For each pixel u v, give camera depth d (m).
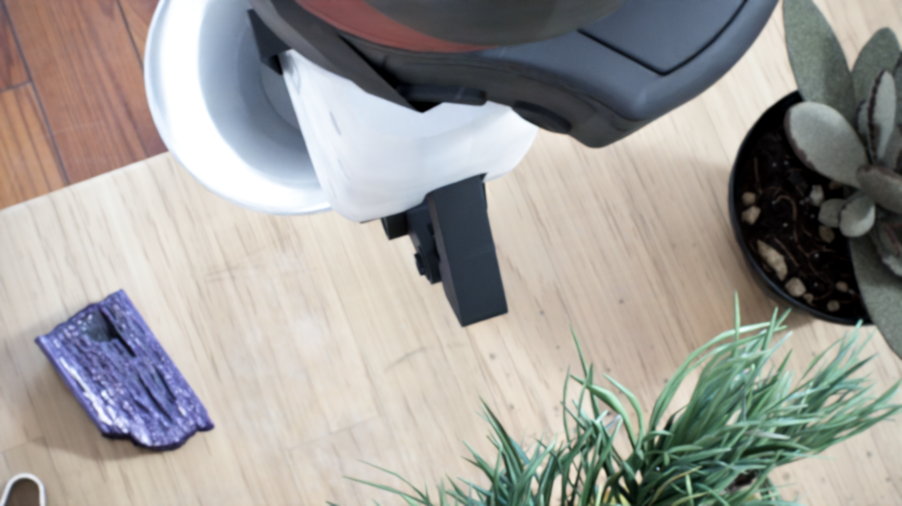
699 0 0.361
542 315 0.787
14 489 0.758
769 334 0.518
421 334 0.782
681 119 0.809
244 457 0.767
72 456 0.763
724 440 0.512
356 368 0.777
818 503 0.775
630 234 0.797
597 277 0.792
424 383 0.778
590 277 0.791
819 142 0.711
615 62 0.360
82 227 0.784
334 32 0.356
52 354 0.751
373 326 0.782
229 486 0.764
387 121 0.426
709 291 0.793
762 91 0.814
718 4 0.362
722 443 0.512
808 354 0.789
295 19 0.360
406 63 0.367
